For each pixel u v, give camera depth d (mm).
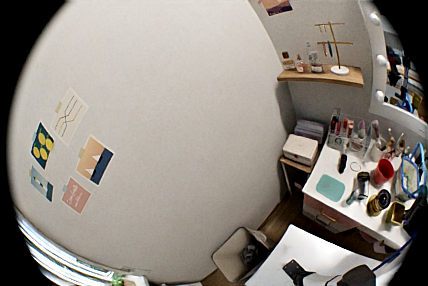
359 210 278
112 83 239
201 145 470
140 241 430
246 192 741
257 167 720
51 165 154
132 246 409
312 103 629
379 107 226
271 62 535
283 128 765
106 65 207
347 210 323
